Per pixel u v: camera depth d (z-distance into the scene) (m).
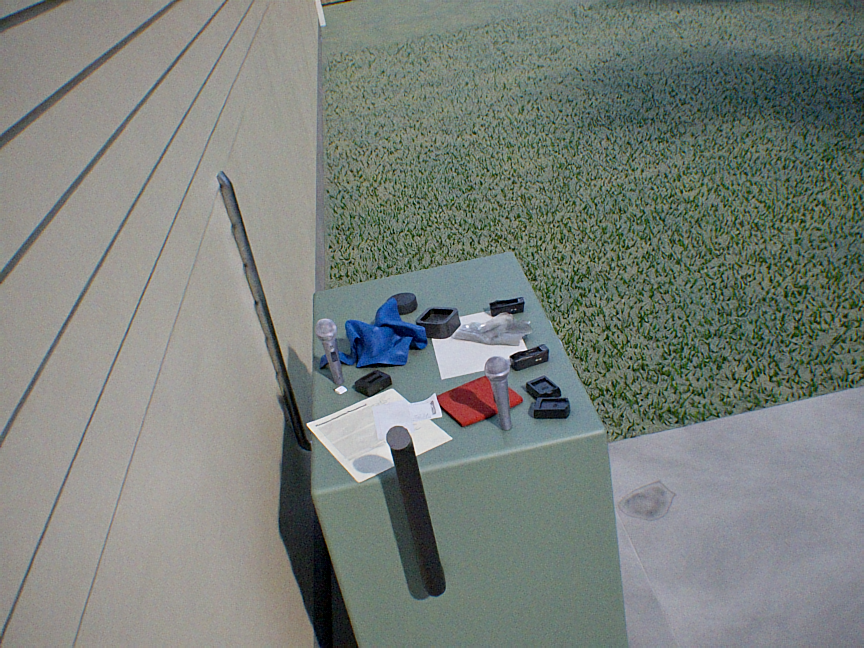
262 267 2.884
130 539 1.196
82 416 1.112
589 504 1.894
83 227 1.273
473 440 1.858
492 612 1.998
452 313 2.289
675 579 2.599
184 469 1.525
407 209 5.789
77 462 1.085
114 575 1.116
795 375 3.389
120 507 1.196
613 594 2.018
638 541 2.766
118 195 1.467
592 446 1.828
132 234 1.516
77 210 1.269
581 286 4.351
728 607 2.471
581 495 1.881
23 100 1.130
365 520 1.842
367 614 1.956
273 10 5.413
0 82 1.075
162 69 1.982
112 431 1.218
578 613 2.031
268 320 2.580
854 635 2.307
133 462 1.287
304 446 2.780
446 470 1.811
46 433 1.005
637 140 6.238
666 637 2.291
